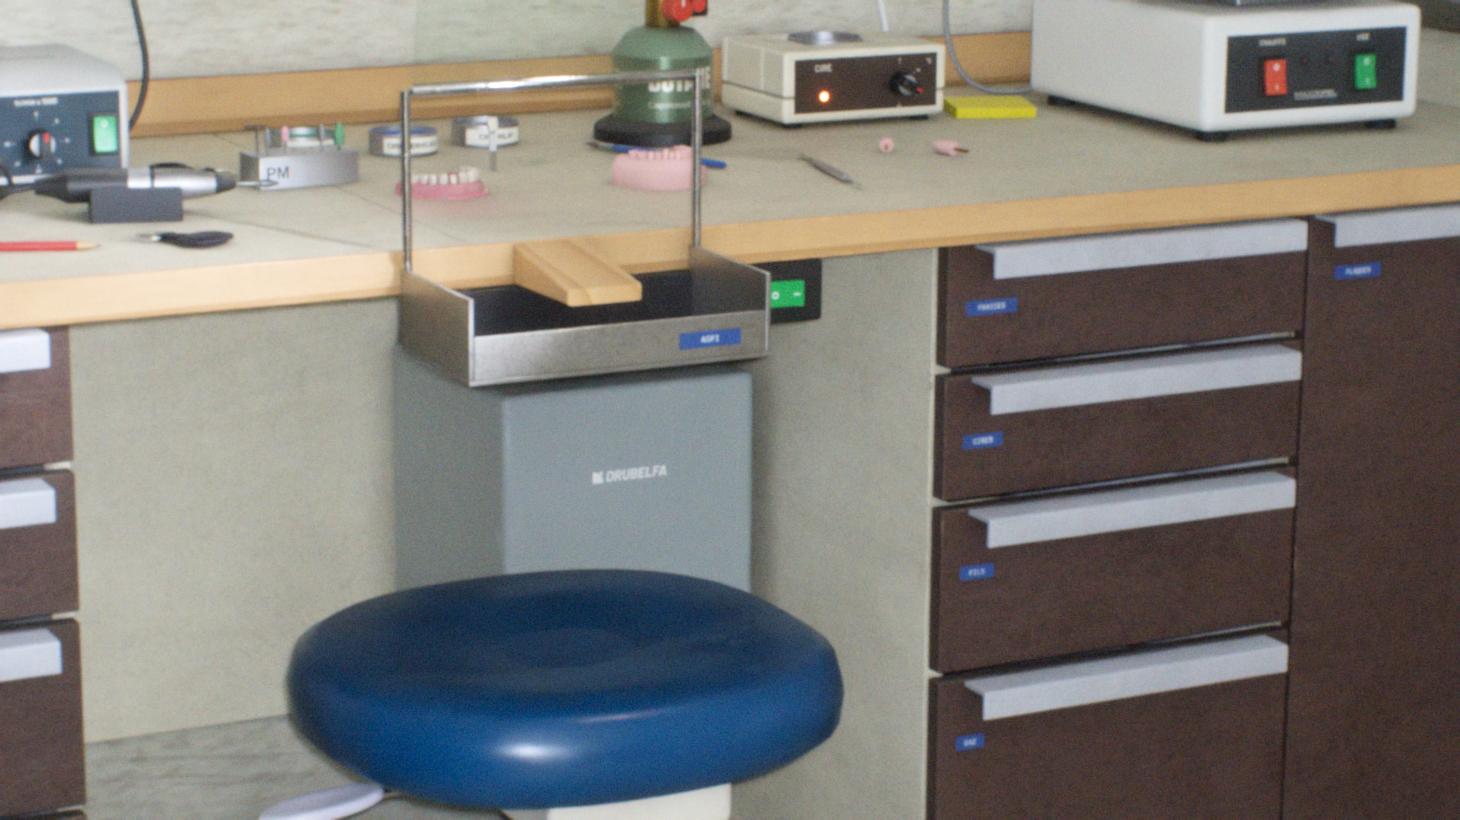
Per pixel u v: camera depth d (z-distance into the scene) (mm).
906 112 3144
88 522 3053
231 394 3091
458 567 3048
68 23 2982
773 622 2632
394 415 3155
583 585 2732
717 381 3013
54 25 2977
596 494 2979
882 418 2861
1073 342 2816
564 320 2561
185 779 3182
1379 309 2957
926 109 3153
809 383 2972
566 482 2963
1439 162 2949
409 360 3107
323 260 2467
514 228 2593
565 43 3207
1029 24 3440
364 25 3110
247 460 3111
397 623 2627
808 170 2875
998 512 2796
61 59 2804
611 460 2979
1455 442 3028
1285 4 3105
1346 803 3056
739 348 2493
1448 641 3072
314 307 3111
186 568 3105
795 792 3073
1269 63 3037
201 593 3117
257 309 3086
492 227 2596
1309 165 2926
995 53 3411
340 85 3095
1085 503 2826
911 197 2747
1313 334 2930
